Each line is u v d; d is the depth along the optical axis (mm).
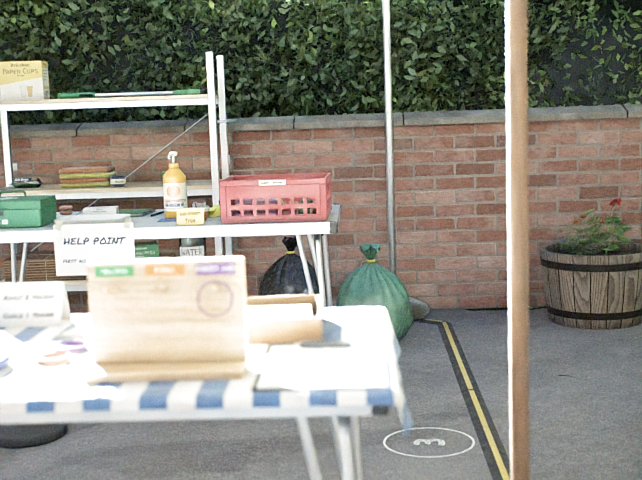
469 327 5345
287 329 2031
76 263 3834
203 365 1817
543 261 5342
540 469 3272
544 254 5326
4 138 5684
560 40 6038
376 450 3500
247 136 5748
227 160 5651
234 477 3291
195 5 6102
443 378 4379
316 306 2276
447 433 3654
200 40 6156
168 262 1825
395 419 3835
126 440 3700
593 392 4102
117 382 1785
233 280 1825
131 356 1851
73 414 1711
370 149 5729
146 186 5338
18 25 6330
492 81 6040
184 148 5770
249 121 5755
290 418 3891
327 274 4460
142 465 3433
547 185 5718
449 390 4195
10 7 5984
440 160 5722
